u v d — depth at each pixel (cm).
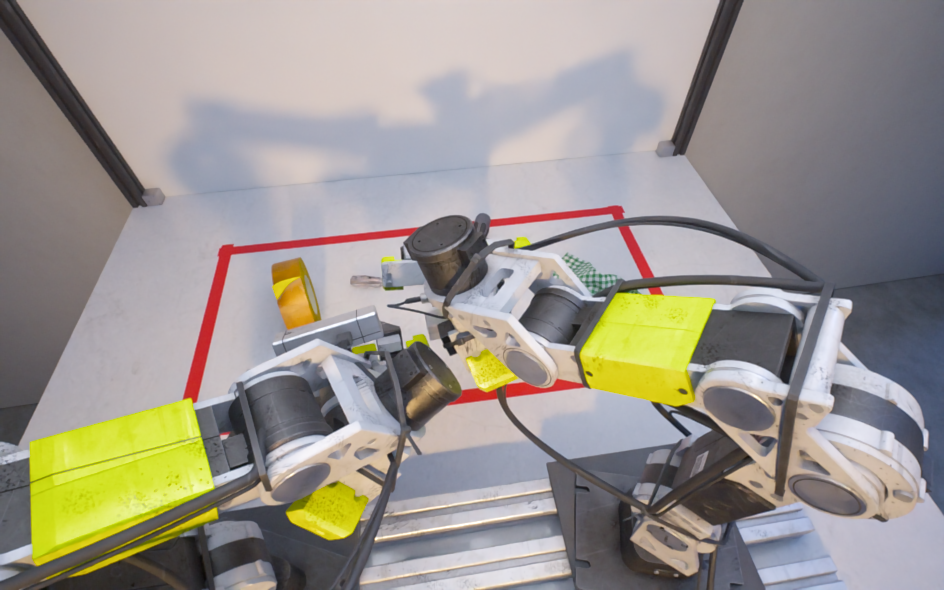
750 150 129.7
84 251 118.9
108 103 85.9
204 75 84.7
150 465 26.3
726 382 25.9
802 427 24.9
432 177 106.1
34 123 93.7
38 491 24.0
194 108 88.9
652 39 91.6
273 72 86.0
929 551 58.2
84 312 82.5
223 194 102.7
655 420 69.2
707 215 97.5
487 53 89.0
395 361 35.6
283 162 100.2
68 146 98.3
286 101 90.4
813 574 53.3
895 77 119.2
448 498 58.7
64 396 72.3
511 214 98.0
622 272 87.6
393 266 48.6
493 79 93.0
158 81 84.3
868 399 26.9
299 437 29.1
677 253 90.7
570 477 59.6
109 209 111.0
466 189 103.3
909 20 107.9
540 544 55.4
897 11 105.8
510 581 53.0
